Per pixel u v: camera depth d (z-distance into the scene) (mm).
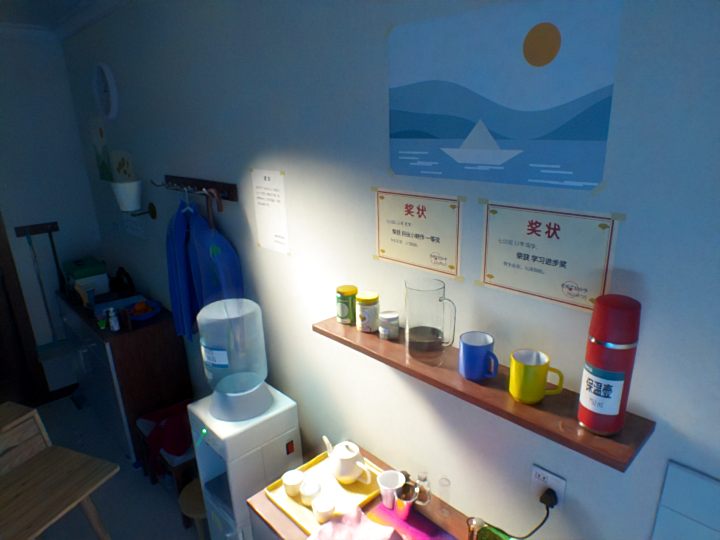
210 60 1820
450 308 1254
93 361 2779
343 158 1411
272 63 1546
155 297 2974
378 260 1407
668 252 850
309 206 1589
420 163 1207
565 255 990
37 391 3489
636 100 828
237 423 1743
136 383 2587
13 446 1764
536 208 1012
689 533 933
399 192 1283
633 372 947
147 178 2587
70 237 3434
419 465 1503
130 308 2717
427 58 1115
